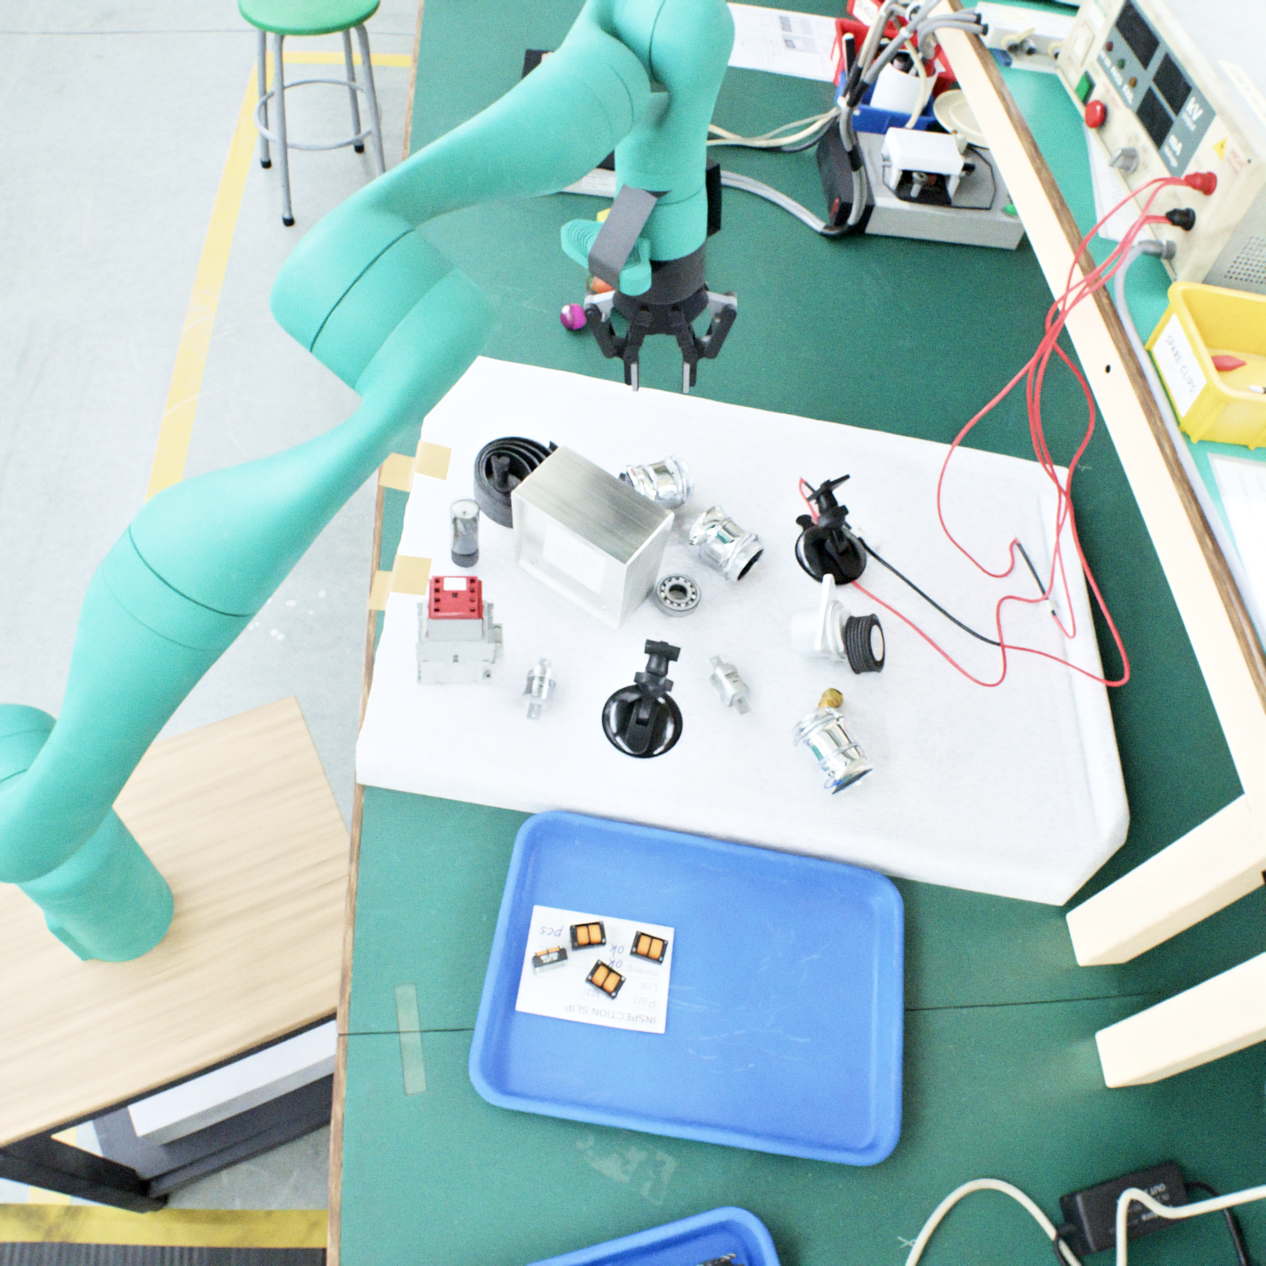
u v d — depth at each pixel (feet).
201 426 6.951
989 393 4.494
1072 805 3.388
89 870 2.576
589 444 3.904
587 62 2.157
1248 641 2.488
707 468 3.922
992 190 5.008
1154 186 3.188
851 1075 2.960
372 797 3.206
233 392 7.136
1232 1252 2.814
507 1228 2.659
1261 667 2.450
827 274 4.759
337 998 3.114
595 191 4.803
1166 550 2.824
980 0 4.044
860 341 4.556
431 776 3.160
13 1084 2.853
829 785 3.163
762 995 3.043
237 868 3.272
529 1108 2.727
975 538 3.914
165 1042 2.984
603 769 3.234
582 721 3.310
